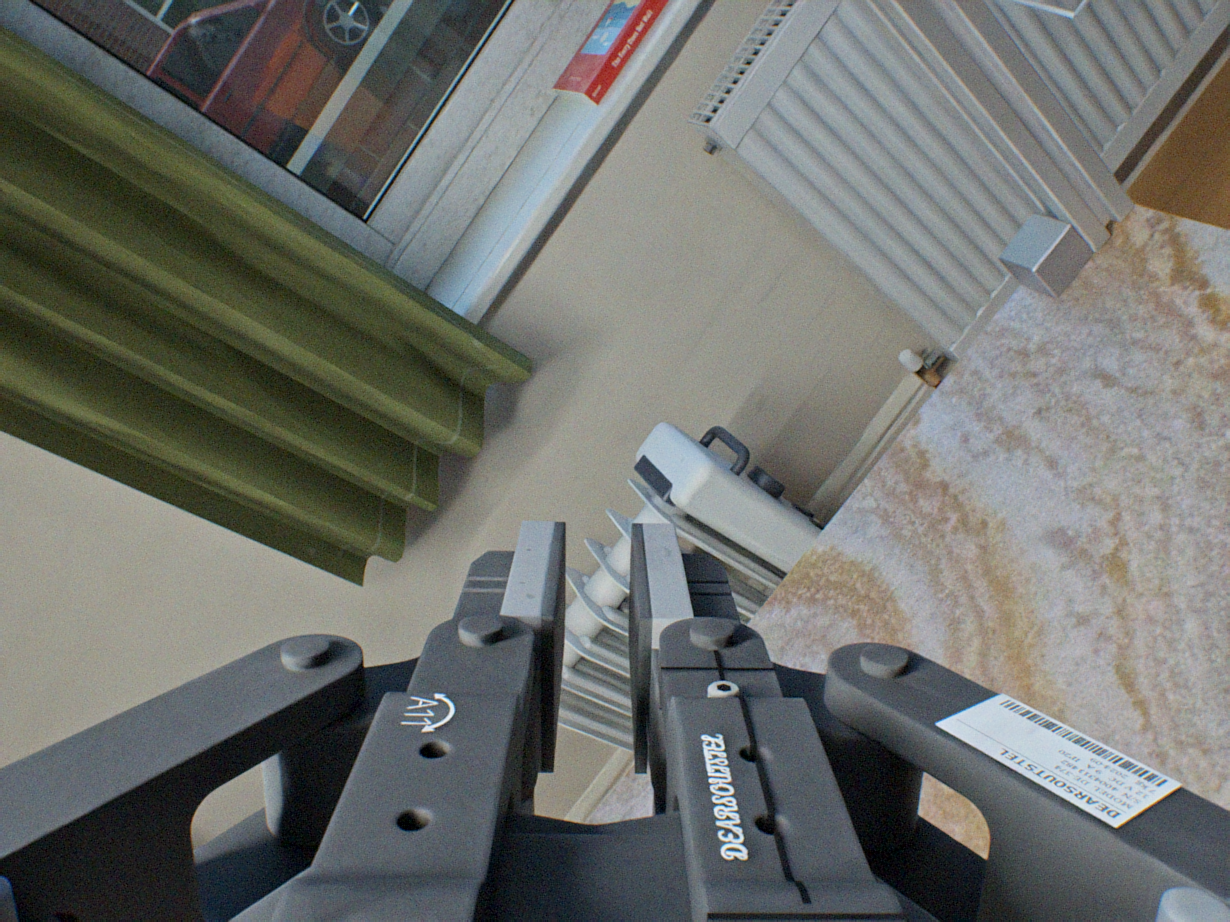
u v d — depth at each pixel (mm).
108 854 79
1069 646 540
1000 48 553
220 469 1021
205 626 1296
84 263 953
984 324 1454
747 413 1482
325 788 100
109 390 976
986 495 627
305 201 1263
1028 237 652
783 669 113
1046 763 86
